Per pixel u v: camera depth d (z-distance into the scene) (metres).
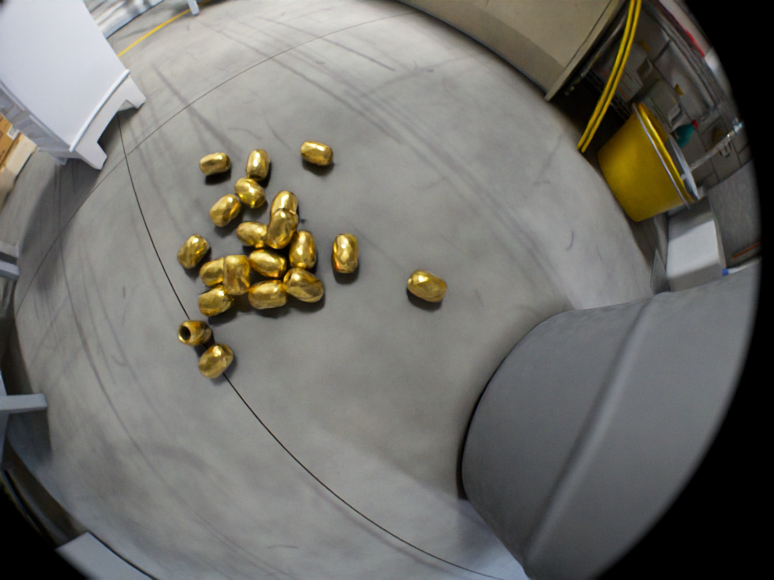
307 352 0.373
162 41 0.701
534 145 0.508
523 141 0.509
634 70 0.305
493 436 0.239
